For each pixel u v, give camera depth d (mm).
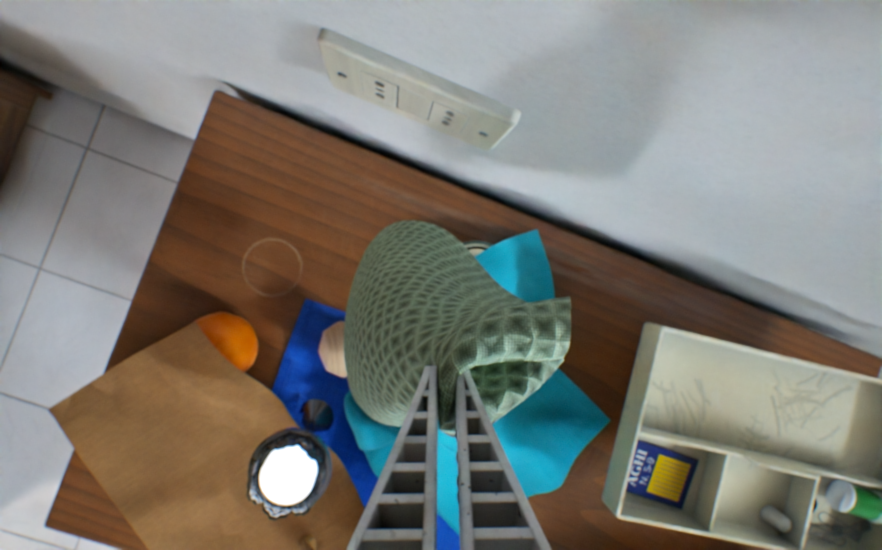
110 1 403
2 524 1293
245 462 525
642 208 415
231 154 520
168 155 1318
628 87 233
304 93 458
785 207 302
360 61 300
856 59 162
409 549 123
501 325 177
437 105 324
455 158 485
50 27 594
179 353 471
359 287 323
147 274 514
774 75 186
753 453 502
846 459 526
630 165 330
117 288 1311
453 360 172
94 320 1307
